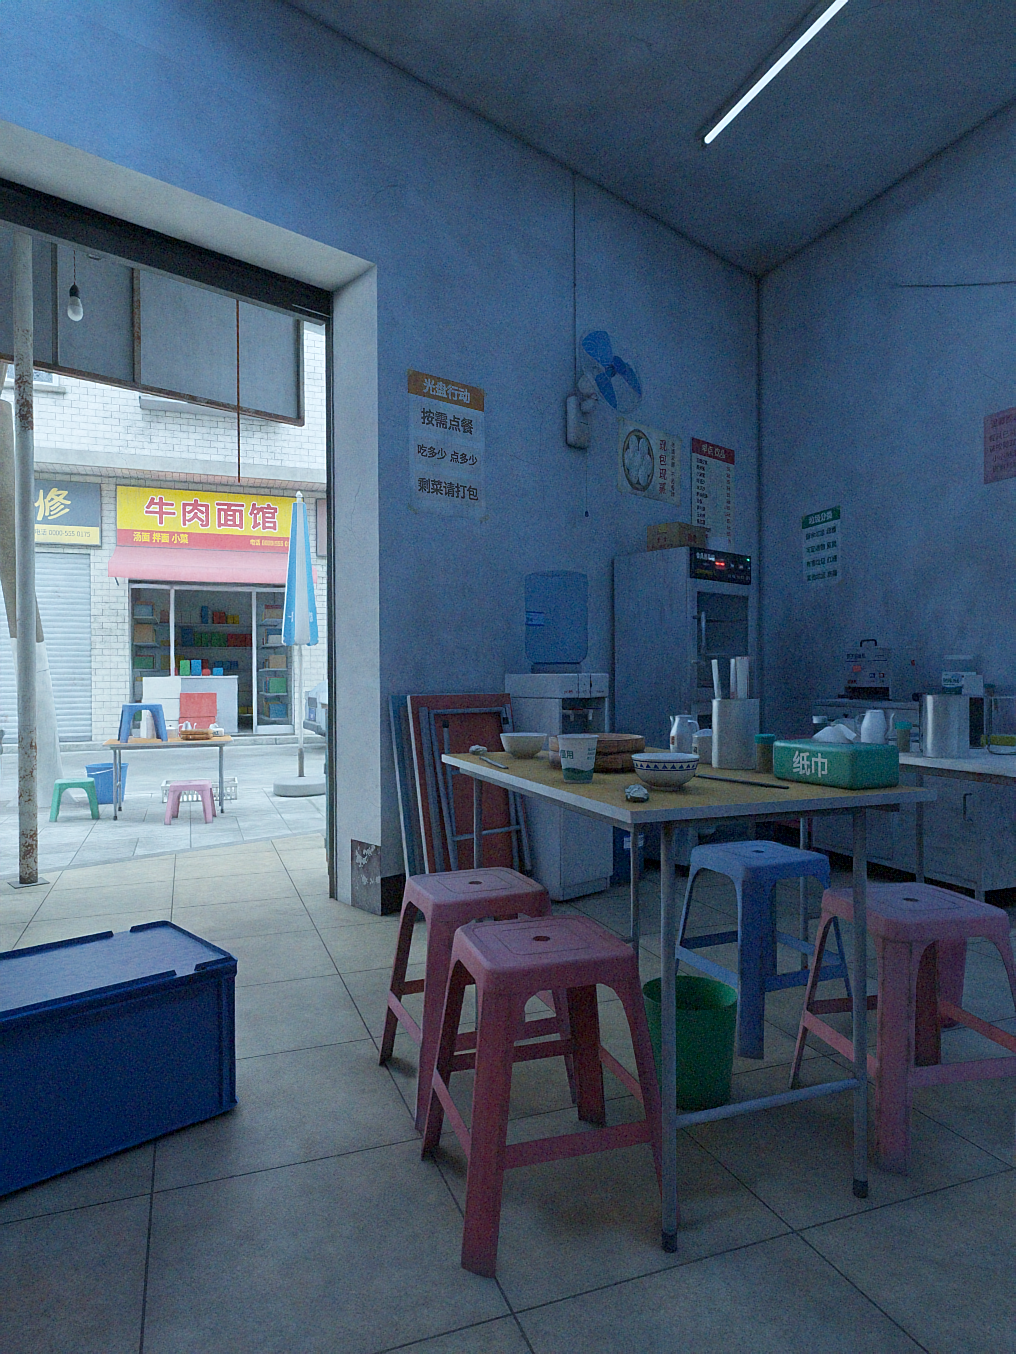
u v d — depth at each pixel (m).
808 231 4.546
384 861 3.266
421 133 3.382
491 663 3.639
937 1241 1.374
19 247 3.758
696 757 1.470
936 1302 1.241
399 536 3.312
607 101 3.507
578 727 3.645
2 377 5.840
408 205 3.339
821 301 4.592
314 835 4.928
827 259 4.546
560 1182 1.540
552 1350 1.157
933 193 3.900
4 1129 1.510
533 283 3.807
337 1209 1.466
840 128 3.689
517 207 3.740
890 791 1.453
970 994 2.430
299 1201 1.489
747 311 5.008
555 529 3.906
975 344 3.699
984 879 3.192
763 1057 2.030
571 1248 1.362
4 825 5.328
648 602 3.959
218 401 4.489
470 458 3.557
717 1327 1.196
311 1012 2.327
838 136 3.744
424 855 3.147
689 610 3.793
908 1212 1.448
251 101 2.892
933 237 3.902
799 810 1.361
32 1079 1.541
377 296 3.241
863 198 4.234
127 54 2.616
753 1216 1.440
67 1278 1.301
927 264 3.935
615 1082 1.917
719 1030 1.784
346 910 3.342
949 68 3.327
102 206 2.830
